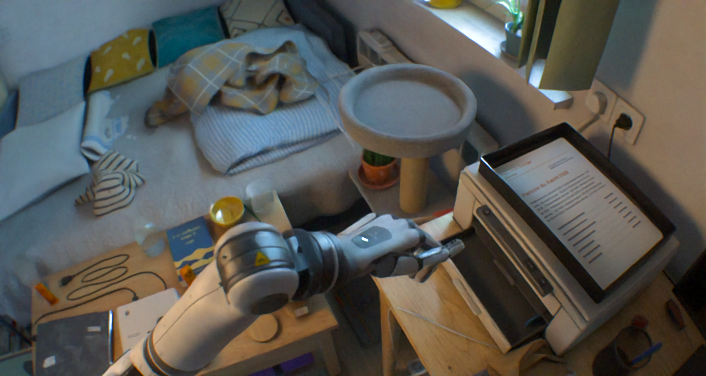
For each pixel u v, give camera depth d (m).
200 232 1.240
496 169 0.755
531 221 0.662
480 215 0.723
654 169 0.742
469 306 0.711
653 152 0.731
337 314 1.547
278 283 0.343
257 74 1.650
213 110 1.565
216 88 1.540
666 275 0.743
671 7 0.551
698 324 0.552
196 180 1.412
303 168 1.424
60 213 1.324
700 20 0.500
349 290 1.576
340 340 1.475
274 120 1.495
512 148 0.771
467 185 0.776
